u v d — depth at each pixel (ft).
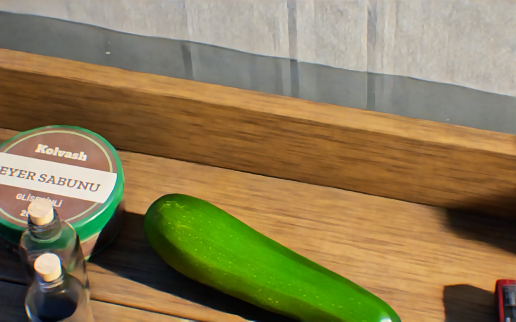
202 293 3.264
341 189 3.444
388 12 3.129
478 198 3.329
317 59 3.296
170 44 3.393
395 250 3.318
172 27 3.349
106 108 3.450
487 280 3.252
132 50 3.445
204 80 3.454
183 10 3.297
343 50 3.252
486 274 3.263
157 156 3.538
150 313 3.234
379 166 3.340
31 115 3.547
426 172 3.311
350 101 3.369
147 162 3.526
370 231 3.357
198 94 3.347
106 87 3.394
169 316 3.228
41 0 3.402
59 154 3.366
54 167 3.341
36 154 3.369
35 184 3.310
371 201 3.416
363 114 3.283
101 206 3.260
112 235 3.350
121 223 3.379
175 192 3.460
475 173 3.269
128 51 3.451
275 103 3.318
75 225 3.228
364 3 3.129
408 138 3.244
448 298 3.225
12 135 3.605
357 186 3.413
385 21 3.151
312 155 3.375
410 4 3.094
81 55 3.508
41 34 3.491
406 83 3.275
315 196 3.433
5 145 3.392
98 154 3.361
